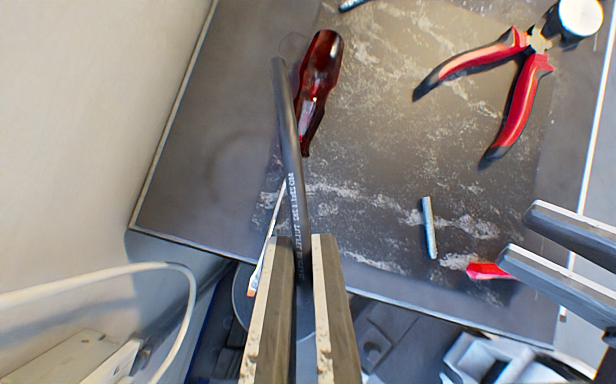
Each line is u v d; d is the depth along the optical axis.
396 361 0.878
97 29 0.157
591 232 0.138
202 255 0.588
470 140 0.279
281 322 0.068
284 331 0.067
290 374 0.067
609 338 0.128
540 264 0.140
